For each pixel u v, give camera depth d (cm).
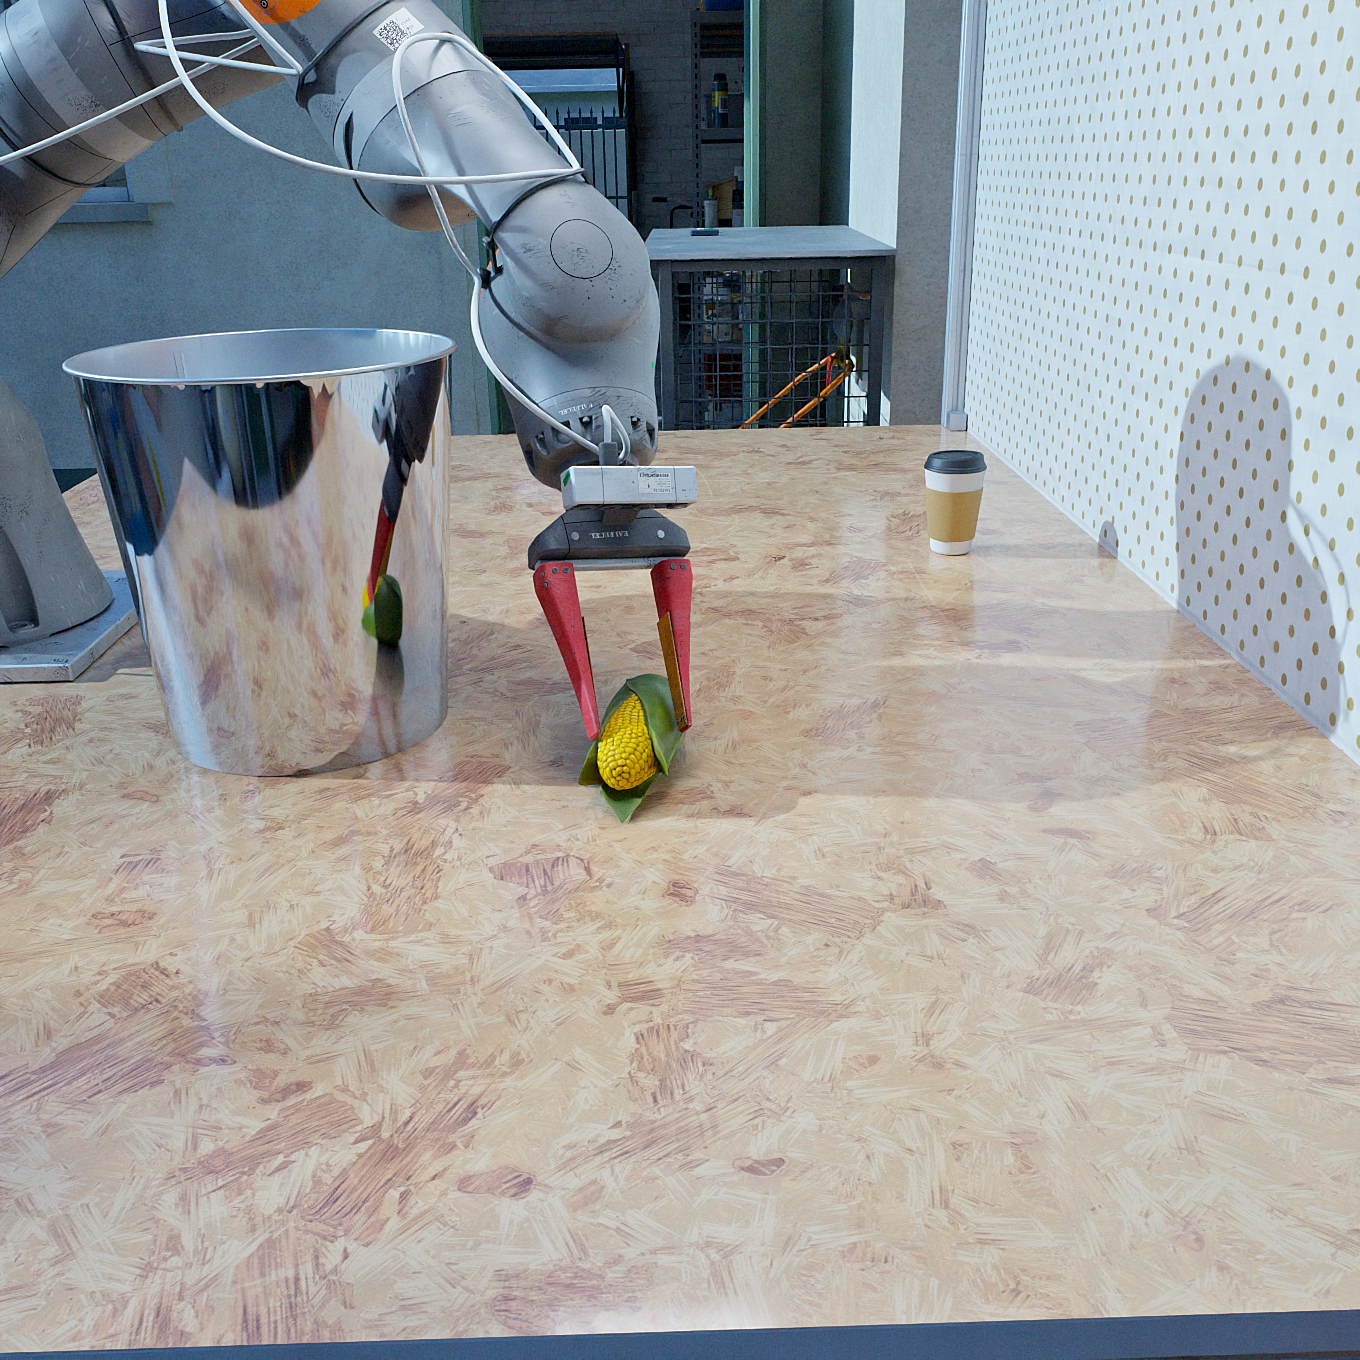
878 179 288.9
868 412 268.6
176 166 425.5
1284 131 104.5
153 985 72.8
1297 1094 62.6
